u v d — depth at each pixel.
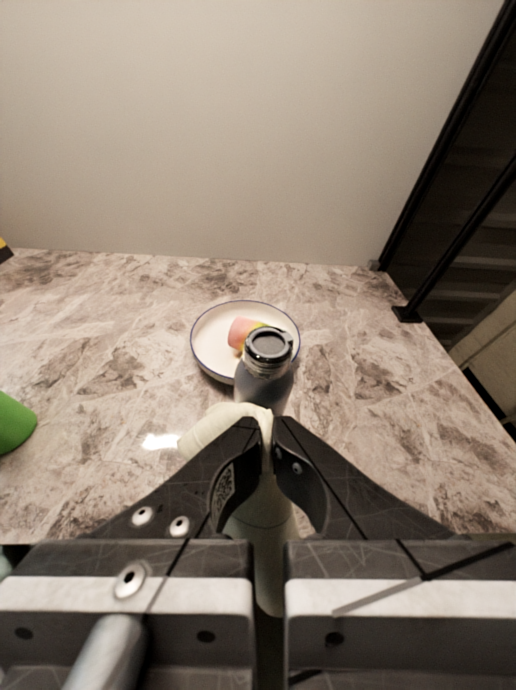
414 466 0.351
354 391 0.435
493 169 0.654
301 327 0.548
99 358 0.448
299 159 0.558
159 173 0.574
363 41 0.429
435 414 0.414
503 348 1.044
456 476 0.345
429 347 0.531
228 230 0.681
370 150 0.548
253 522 0.139
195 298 0.597
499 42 0.418
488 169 0.655
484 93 0.553
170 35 0.420
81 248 0.714
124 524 0.056
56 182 0.585
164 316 0.542
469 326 1.115
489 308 1.055
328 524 0.054
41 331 0.485
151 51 0.433
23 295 0.559
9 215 0.640
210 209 0.638
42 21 0.406
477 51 0.440
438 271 0.497
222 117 0.501
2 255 0.644
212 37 0.422
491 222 0.755
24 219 0.649
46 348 0.455
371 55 0.441
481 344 1.112
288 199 0.623
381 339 0.538
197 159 0.555
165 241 0.703
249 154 0.550
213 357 0.453
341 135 0.527
